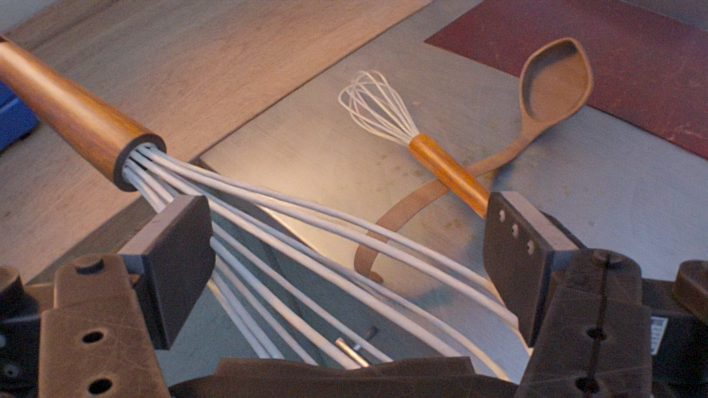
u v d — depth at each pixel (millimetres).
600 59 517
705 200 361
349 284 96
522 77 444
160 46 700
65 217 462
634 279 64
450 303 338
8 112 545
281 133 501
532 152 430
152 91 607
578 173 405
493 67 532
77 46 771
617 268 68
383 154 456
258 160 477
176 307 91
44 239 445
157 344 86
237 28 697
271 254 619
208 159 490
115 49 726
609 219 366
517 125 459
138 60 681
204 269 110
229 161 482
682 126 423
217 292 121
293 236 410
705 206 357
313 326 736
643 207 368
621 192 383
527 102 447
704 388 64
